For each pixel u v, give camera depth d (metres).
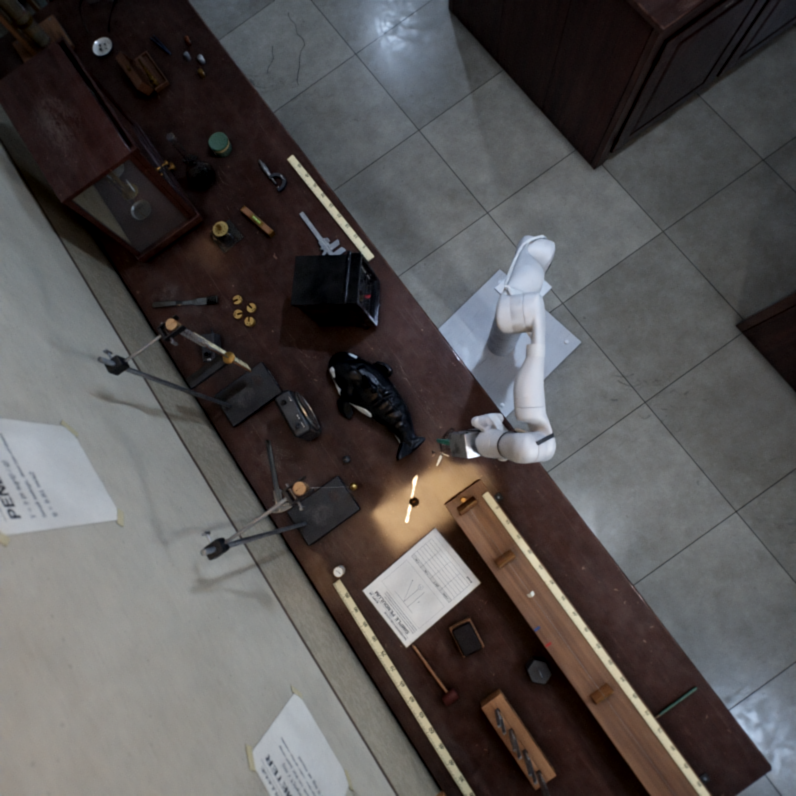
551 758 1.553
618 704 1.463
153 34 2.123
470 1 2.777
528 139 2.818
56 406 1.057
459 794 1.563
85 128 1.551
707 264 2.610
